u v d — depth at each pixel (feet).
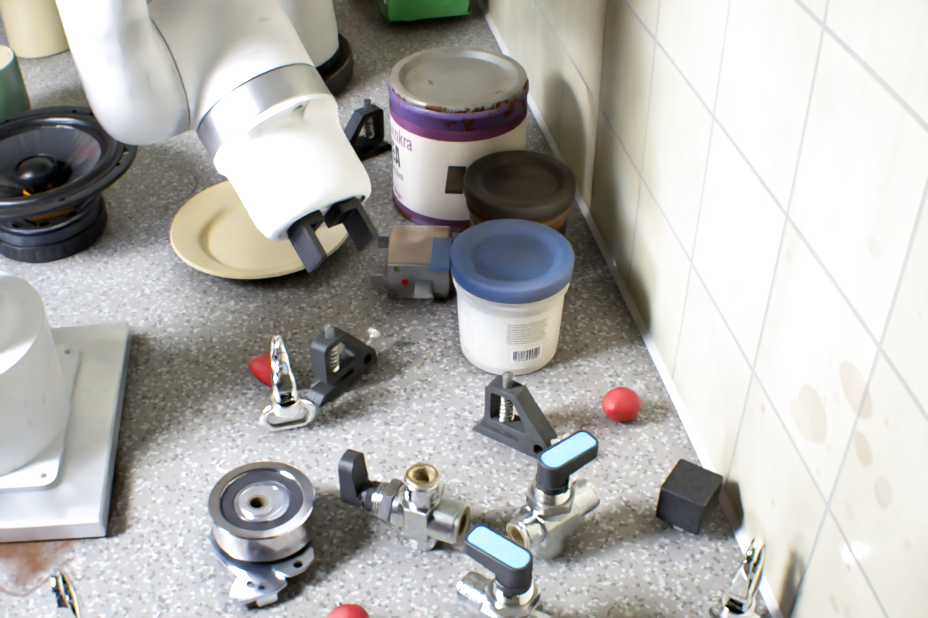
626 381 2.409
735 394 2.034
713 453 2.180
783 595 1.892
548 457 1.909
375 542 2.060
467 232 2.397
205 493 2.150
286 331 2.537
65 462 2.135
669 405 2.350
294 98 1.944
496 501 2.141
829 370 1.643
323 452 2.241
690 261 2.194
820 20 1.532
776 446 1.870
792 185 1.698
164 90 1.911
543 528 1.959
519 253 2.354
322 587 1.976
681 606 1.942
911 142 1.339
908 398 1.418
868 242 1.482
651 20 2.241
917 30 1.286
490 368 2.416
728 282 2.009
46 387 2.109
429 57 2.856
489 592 1.788
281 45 1.977
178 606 1.936
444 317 2.578
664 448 2.251
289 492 2.018
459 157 2.707
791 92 1.658
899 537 1.471
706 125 2.022
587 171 2.868
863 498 1.569
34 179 2.697
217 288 2.662
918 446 1.402
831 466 1.666
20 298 2.144
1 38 3.827
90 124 2.842
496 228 2.417
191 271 2.715
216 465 2.209
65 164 2.815
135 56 1.840
